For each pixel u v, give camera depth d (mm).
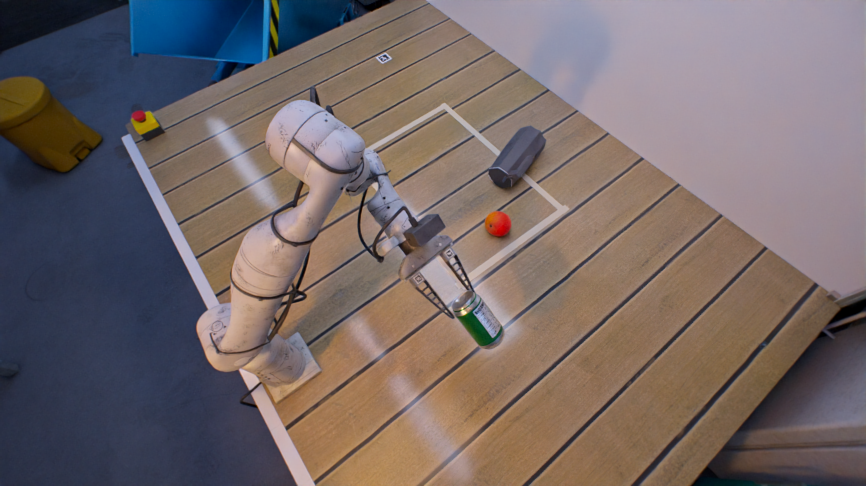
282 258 553
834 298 1011
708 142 1068
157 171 1302
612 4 1068
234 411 1652
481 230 1155
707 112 1025
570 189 1217
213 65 2763
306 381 949
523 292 1057
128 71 2758
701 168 1127
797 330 986
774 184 992
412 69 1513
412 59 1542
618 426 893
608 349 977
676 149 1157
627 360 963
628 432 887
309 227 531
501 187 1221
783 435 1062
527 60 1442
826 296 1025
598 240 1127
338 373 968
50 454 1593
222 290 1086
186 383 1713
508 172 1156
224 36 2220
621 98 1211
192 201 1237
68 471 1562
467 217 1178
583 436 886
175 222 1204
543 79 1430
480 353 982
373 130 1363
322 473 865
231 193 1248
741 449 1262
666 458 860
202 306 1885
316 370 957
